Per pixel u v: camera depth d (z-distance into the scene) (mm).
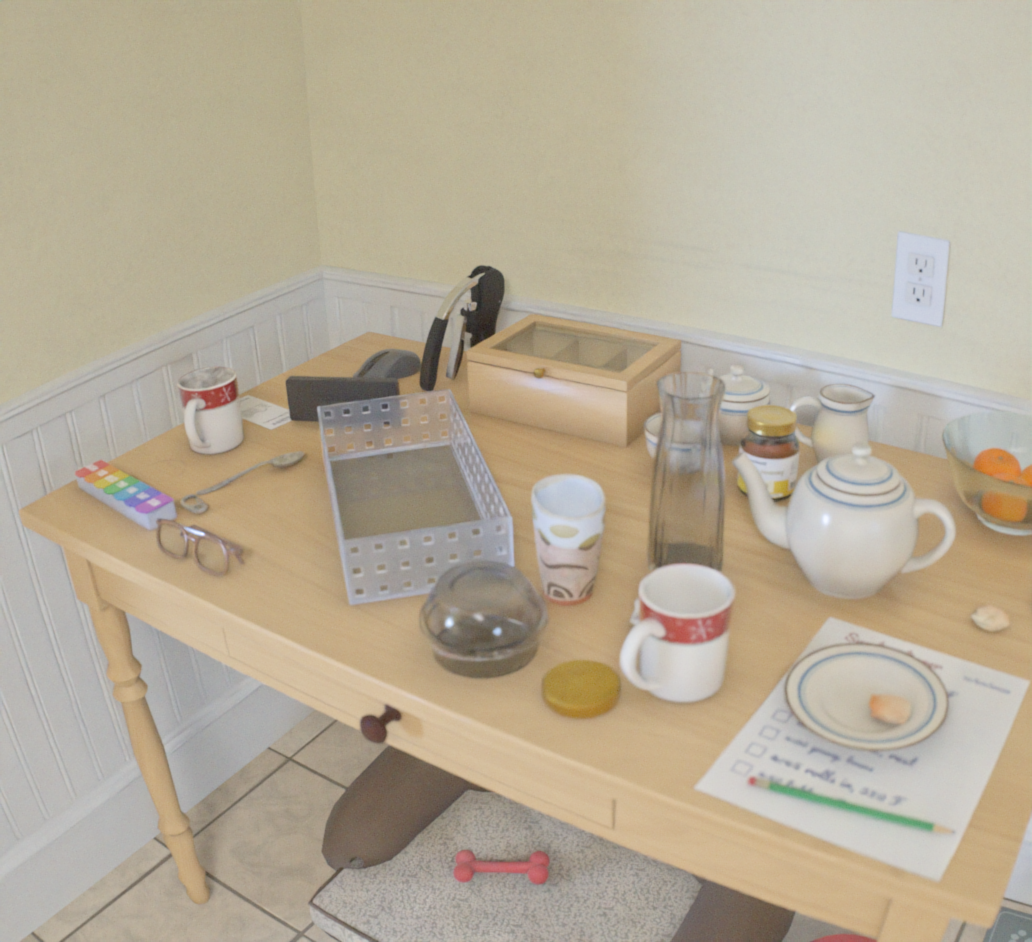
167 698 1744
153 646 1694
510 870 1579
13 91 1231
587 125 1442
